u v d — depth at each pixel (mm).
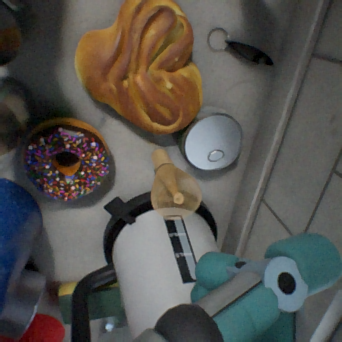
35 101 377
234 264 174
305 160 375
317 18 354
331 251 130
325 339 361
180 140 419
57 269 505
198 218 461
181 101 365
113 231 472
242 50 403
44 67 361
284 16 394
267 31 399
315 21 356
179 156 456
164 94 356
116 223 462
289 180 403
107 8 347
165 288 350
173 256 382
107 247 481
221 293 114
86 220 473
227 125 412
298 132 390
